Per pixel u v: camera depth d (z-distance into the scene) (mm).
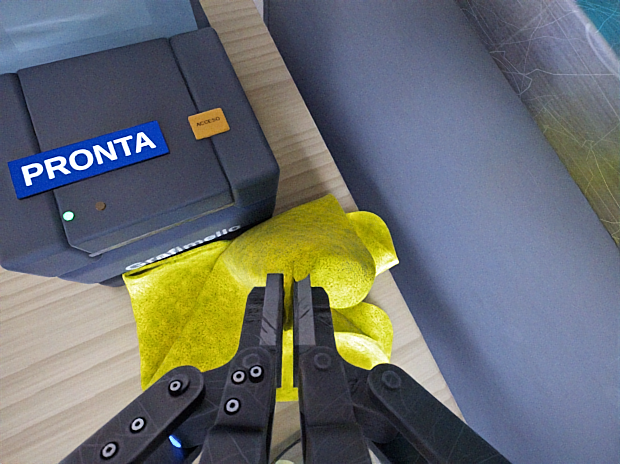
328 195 231
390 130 271
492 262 220
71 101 138
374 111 282
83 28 139
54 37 137
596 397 184
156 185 133
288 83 275
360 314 227
